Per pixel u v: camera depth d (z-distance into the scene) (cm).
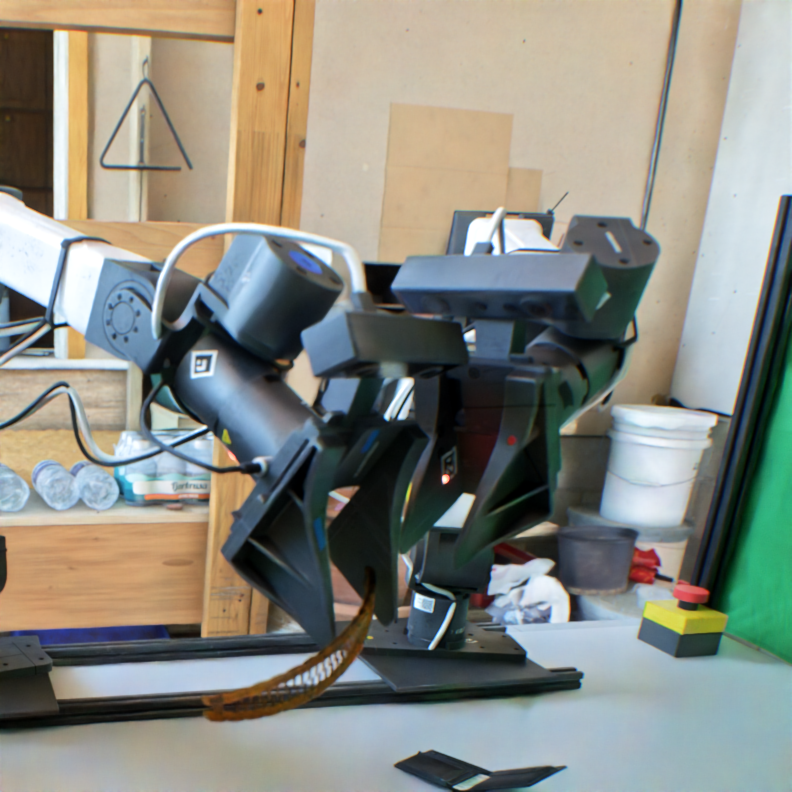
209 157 251.1
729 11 255.7
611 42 254.6
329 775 74.9
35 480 173.7
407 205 263.5
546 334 56.1
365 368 43.7
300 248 51.5
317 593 49.3
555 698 90.4
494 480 50.8
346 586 176.3
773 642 103.4
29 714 80.4
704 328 285.6
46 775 74.4
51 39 349.3
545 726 84.1
